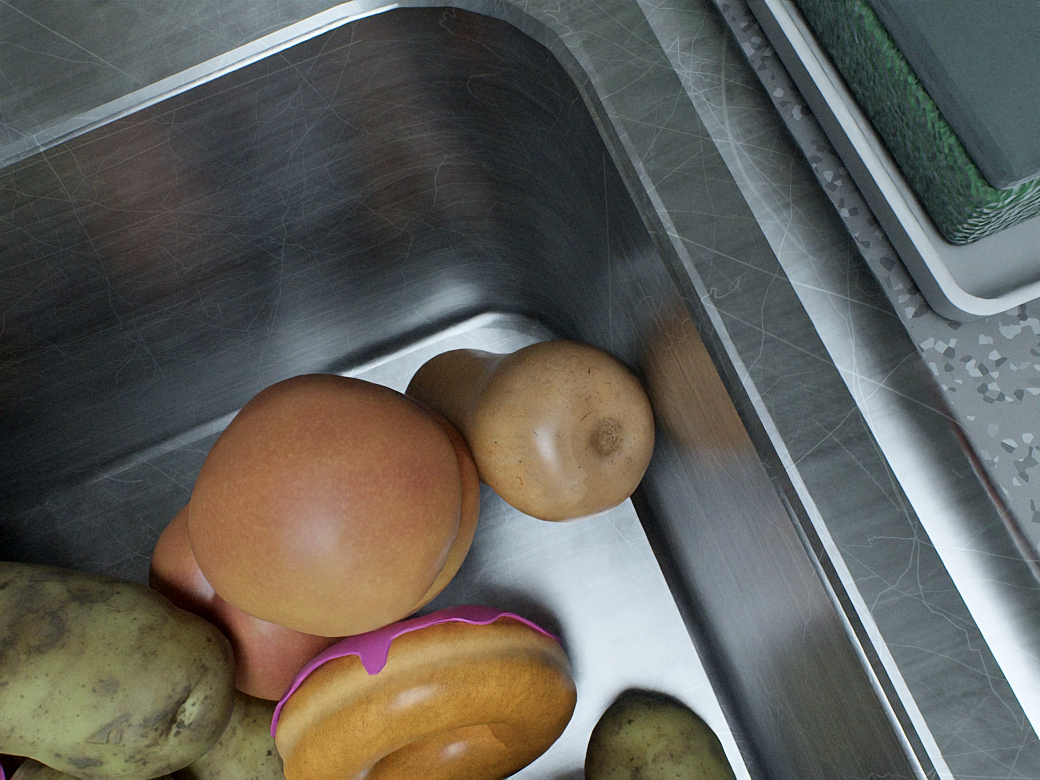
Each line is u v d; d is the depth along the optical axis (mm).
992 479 154
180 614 259
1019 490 156
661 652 317
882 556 154
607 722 276
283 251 284
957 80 146
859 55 169
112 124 214
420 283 332
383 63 226
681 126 186
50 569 264
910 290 170
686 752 265
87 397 320
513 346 362
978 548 150
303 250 287
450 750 281
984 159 145
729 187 180
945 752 143
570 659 321
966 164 150
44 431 331
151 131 220
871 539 155
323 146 247
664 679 315
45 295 261
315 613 204
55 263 251
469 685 234
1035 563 149
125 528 363
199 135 227
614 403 236
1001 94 144
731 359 169
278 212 265
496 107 239
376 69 228
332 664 244
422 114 247
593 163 209
